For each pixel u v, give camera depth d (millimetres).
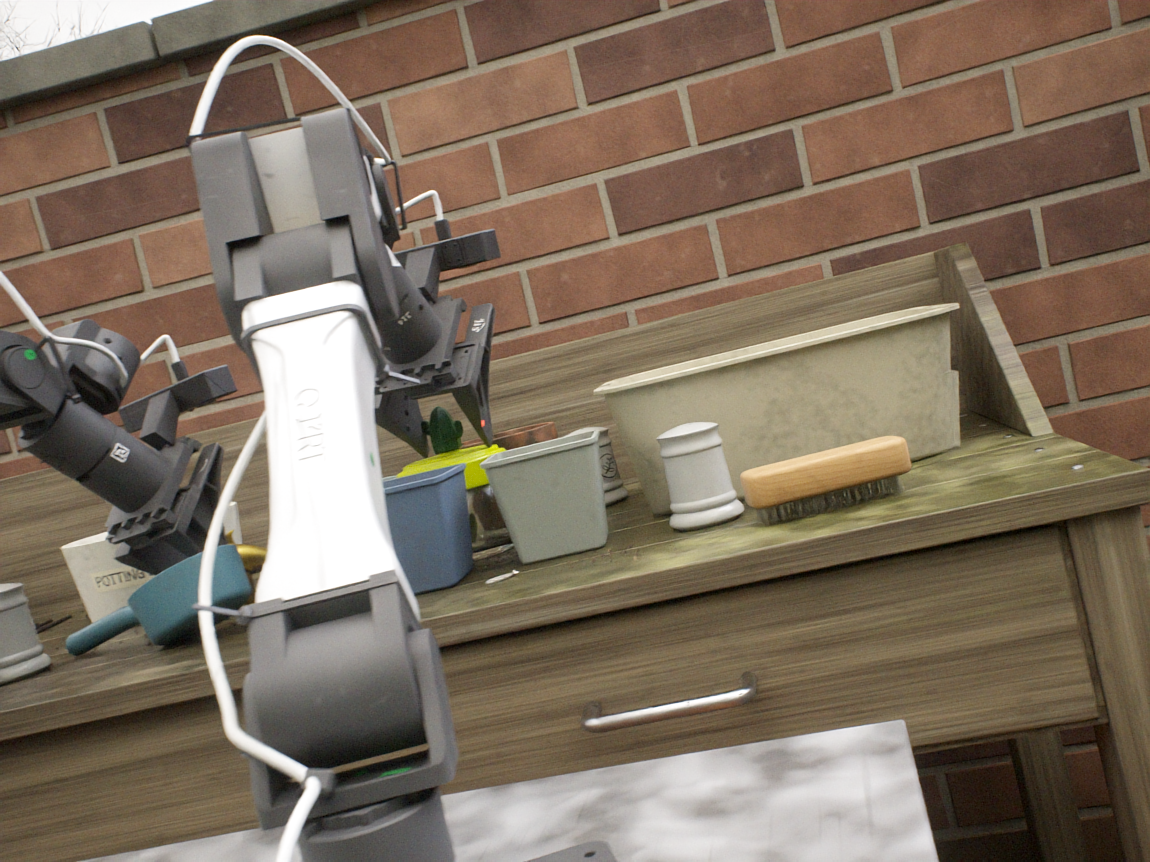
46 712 892
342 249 668
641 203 1381
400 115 1410
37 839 926
